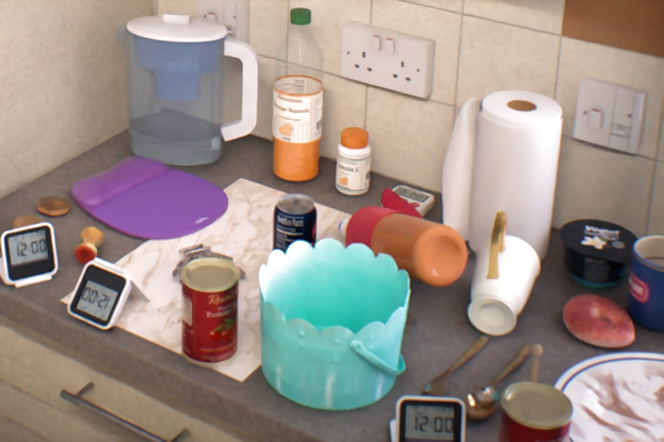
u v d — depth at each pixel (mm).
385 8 1922
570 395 1430
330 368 1424
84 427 1714
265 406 1460
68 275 1728
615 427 1400
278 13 2048
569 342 1580
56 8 1991
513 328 1609
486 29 1828
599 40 1728
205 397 1499
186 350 1538
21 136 1984
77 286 1638
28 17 1940
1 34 1897
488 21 1823
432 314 1638
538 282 1711
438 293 1685
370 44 1923
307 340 1417
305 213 1654
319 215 1884
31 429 1790
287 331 1431
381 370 1438
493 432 1416
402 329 1469
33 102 1991
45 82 2005
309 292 1592
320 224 1859
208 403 1499
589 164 1788
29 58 1962
